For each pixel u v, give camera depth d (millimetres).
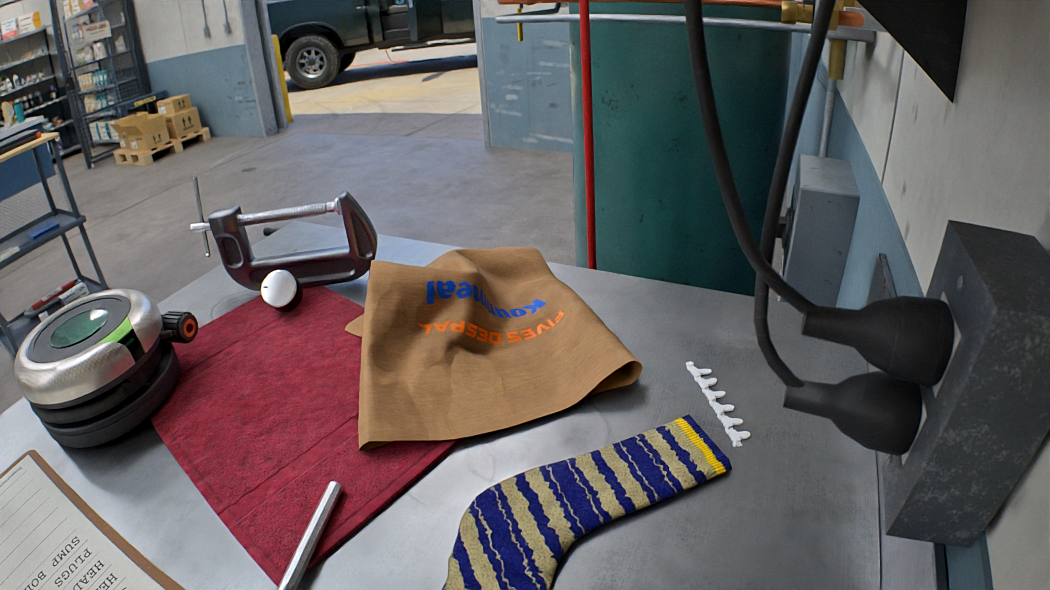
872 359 189
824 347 454
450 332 440
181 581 270
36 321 1960
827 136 821
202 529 306
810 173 706
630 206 1149
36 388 317
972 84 271
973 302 157
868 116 643
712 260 1166
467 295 460
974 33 264
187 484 339
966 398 154
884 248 468
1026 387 143
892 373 186
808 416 383
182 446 366
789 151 195
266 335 499
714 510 319
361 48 8509
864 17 463
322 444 375
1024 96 198
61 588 240
